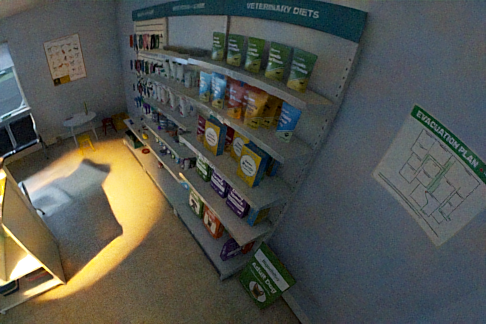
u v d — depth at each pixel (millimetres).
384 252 860
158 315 1845
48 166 3095
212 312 1865
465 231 393
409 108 447
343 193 987
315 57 587
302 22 562
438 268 561
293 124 906
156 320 1819
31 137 2997
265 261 1548
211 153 1480
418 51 267
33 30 1702
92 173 2928
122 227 2371
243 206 1545
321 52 629
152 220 2429
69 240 2268
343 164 908
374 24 338
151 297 1935
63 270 2061
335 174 983
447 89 255
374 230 882
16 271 1526
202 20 1076
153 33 1648
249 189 1270
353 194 929
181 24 1269
